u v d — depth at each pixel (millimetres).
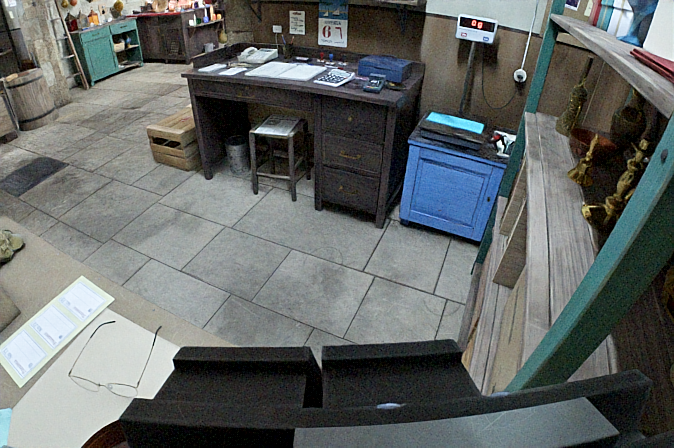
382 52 2087
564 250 674
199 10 4957
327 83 1777
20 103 3188
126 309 606
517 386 454
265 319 1652
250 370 61
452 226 2054
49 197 2352
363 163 1950
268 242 2057
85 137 3172
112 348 541
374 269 1928
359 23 2024
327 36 2145
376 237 2127
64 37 3952
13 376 472
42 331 546
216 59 2238
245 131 2782
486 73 1917
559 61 1700
